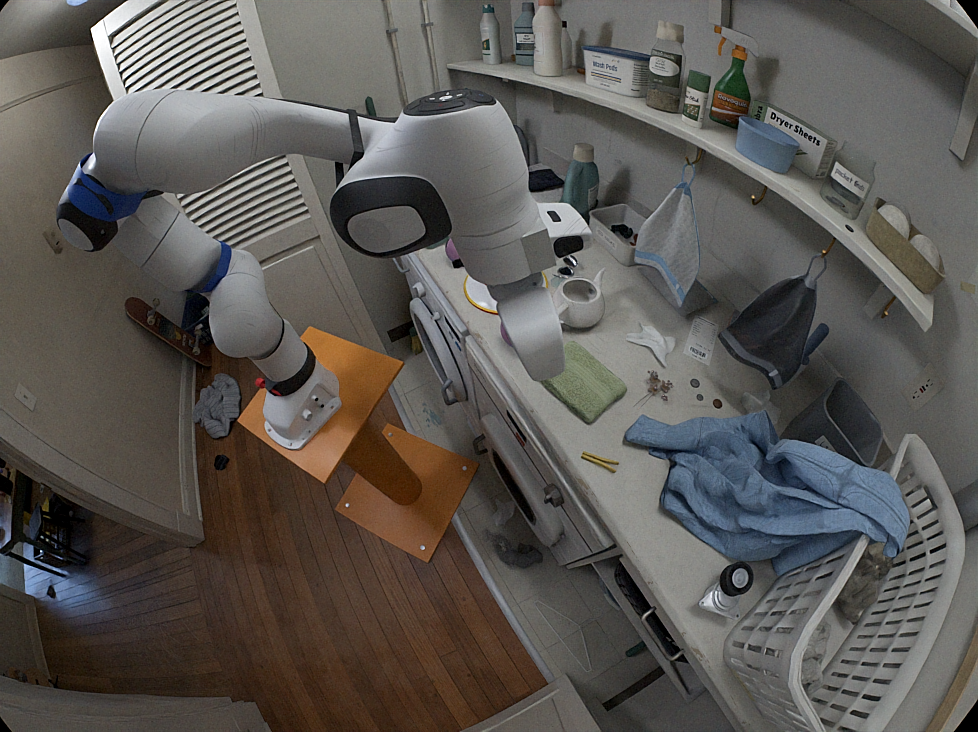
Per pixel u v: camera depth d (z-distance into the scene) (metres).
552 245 0.319
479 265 0.323
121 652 0.834
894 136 0.225
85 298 1.028
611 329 0.818
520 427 0.784
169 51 0.425
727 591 0.413
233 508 1.482
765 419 0.532
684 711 0.564
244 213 0.953
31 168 0.484
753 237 0.695
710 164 0.701
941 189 0.175
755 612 0.395
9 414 0.412
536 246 0.307
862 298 0.463
